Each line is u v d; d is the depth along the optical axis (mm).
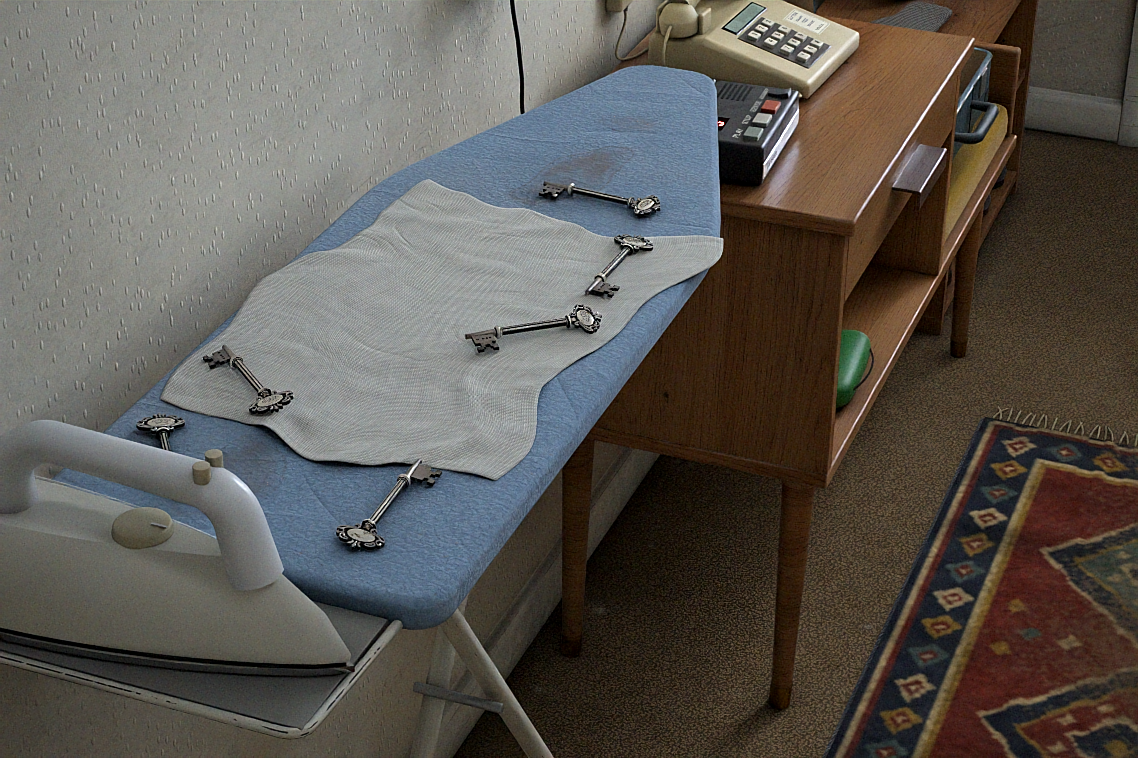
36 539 1545
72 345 1794
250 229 2039
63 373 1789
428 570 1616
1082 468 3336
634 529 3202
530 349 1886
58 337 1772
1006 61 3395
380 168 2275
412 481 1715
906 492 3287
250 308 1946
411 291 1974
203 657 1537
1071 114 4339
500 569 2842
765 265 2536
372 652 1560
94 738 1949
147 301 1891
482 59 2470
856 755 2774
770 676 2915
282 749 2323
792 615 2793
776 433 2635
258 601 1519
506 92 2554
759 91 2631
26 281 1715
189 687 1525
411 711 2647
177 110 1877
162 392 1824
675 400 2666
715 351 2614
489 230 2075
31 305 1728
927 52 2873
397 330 1915
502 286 1983
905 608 3035
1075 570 3113
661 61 2789
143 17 1799
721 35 2770
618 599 3058
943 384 3553
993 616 3021
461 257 2029
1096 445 3391
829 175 2560
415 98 2323
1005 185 4067
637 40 2947
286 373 1852
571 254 2037
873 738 2802
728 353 2609
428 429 1775
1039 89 4352
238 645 1528
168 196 1890
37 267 1726
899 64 2839
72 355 1797
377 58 2219
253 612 1520
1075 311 3760
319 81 2111
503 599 2875
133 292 1867
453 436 1768
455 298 1964
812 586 3086
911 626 3001
